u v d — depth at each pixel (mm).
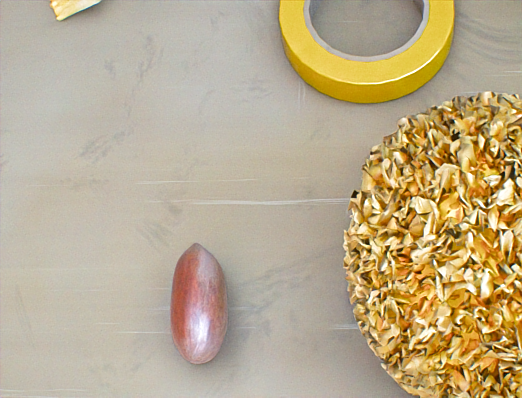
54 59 450
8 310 394
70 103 437
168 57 443
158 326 383
